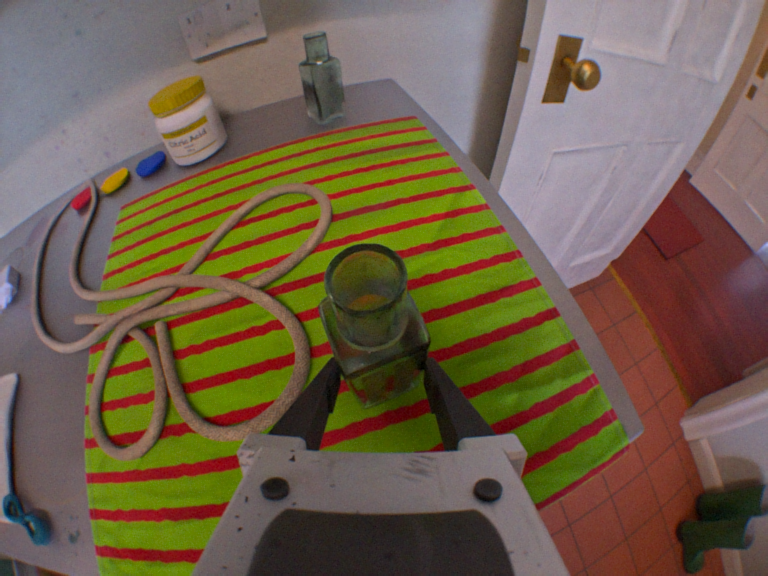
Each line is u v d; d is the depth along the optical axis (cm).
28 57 18.8
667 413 90.6
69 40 21.4
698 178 159.3
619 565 63.1
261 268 26.1
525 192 59.2
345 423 19.2
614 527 71.9
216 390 20.5
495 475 6.0
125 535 14.0
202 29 30.2
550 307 22.8
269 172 33.4
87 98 29.8
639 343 108.5
